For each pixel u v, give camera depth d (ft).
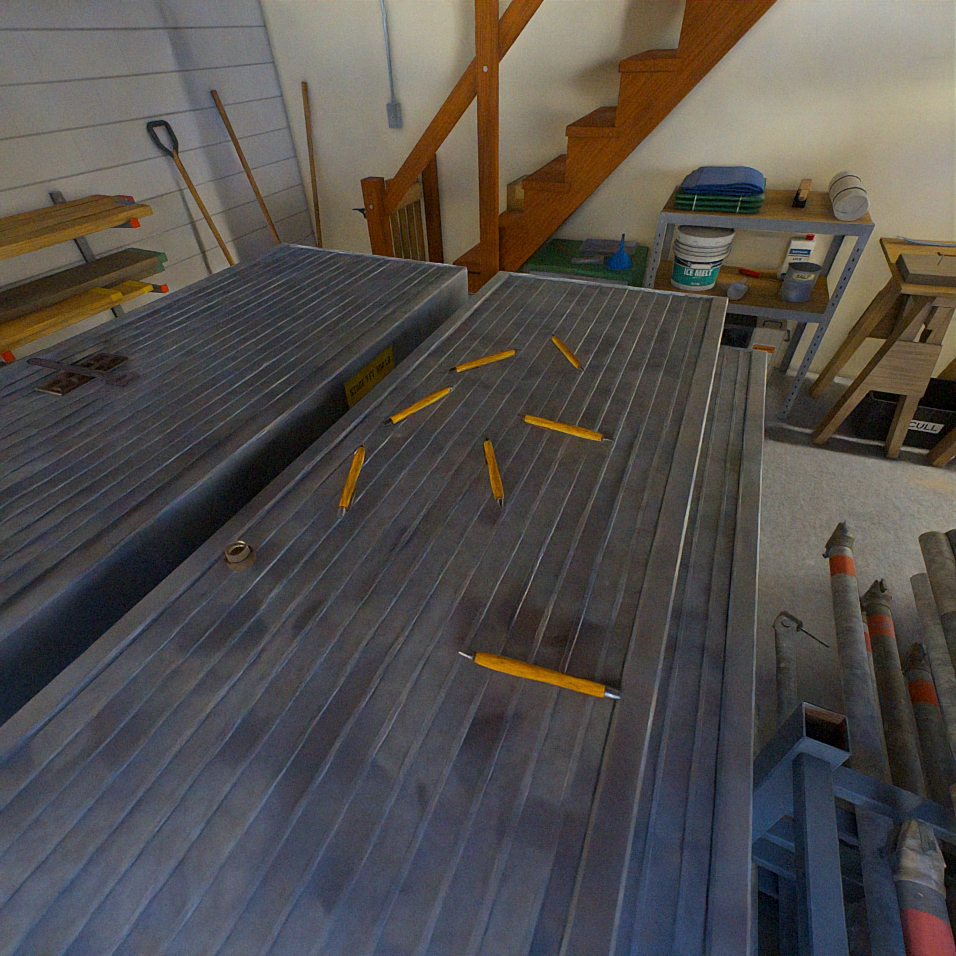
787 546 6.703
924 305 6.644
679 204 7.670
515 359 2.914
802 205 7.452
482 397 2.641
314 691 1.491
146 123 8.508
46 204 7.549
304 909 1.129
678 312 3.316
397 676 1.516
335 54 9.856
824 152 7.908
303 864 1.188
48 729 1.443
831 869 2.213
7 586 1.823
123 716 1.450
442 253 11.388
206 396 2.733
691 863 1.459
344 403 2.983
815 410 8.948
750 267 9.204
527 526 1.946
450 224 10.954
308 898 1.143
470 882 1.152
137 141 8.446
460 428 2.426
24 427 2.557
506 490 2.105
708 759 1.655
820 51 7.304
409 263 4.182
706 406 2.477
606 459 2.218
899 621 5.851
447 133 7.804
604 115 7.813
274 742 1.389
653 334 3.100
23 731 1.422
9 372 2.958
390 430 2.449
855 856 3.179
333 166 11.240
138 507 2.103
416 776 1.314
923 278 6.488
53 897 1.159
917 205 7.867
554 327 3.198
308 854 1.202
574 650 1.559
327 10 9.468
